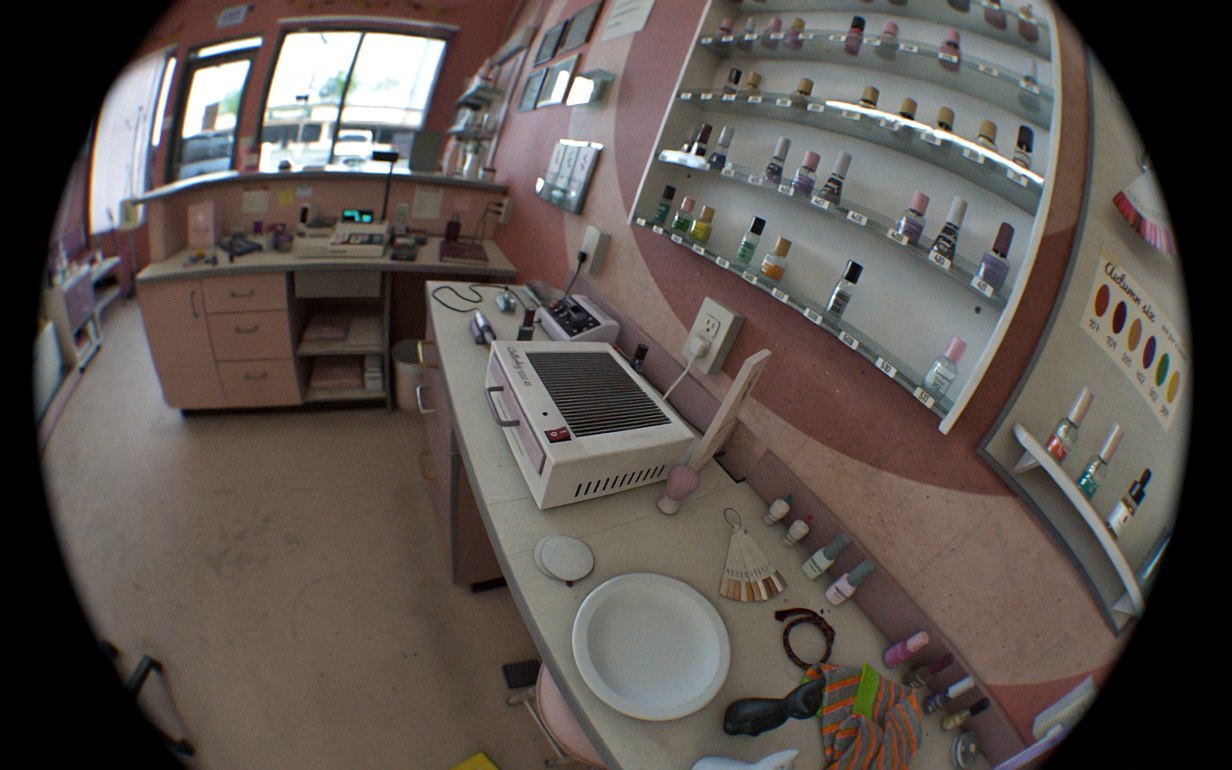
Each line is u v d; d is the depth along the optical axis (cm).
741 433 60.4
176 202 56.4
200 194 69.9
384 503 114.9
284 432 116.2
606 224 91.9
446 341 64.6
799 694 18.4
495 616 96.3
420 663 73.1
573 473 39.0
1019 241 20.5
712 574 39.3
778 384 54.2
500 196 165.0
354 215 116.2
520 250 144.3
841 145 38.8
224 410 101.9
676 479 43.0
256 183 91.0
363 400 146.4
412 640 78.2
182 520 57.0
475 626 90.8
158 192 43.7
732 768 15.5
